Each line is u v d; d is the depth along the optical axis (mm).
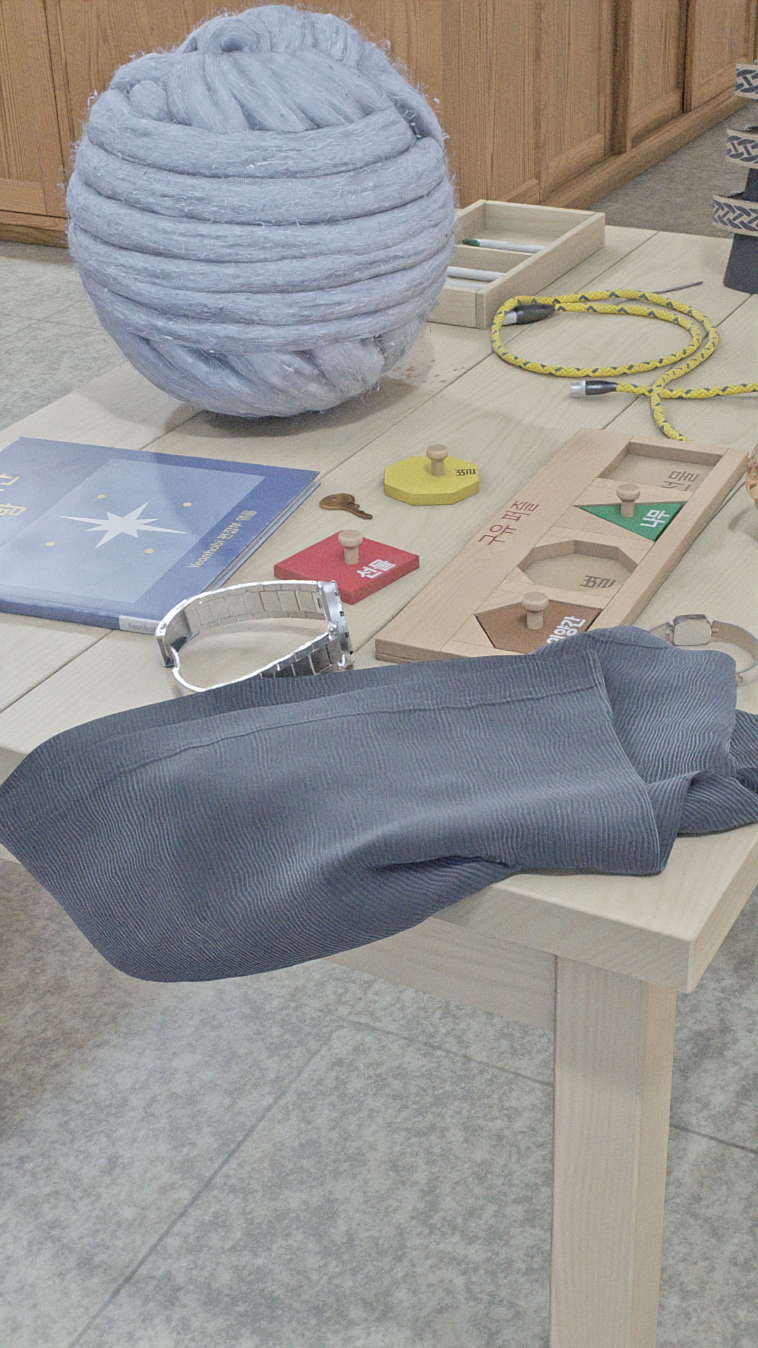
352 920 784
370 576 1024
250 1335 1225
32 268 3371
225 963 835
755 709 902
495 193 3249
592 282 1504
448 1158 1363
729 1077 1429
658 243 1594
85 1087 1443
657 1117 874
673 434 1197
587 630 958
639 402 1266
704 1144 1367
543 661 904
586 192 3585
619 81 3663
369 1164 1360
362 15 2964
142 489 1139
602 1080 847
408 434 1228
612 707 896
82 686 943
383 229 1136
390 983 1543
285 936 803
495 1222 1306
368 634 983
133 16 3169
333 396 1219
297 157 1107
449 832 778
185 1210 1326
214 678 946
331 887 783
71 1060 1471
